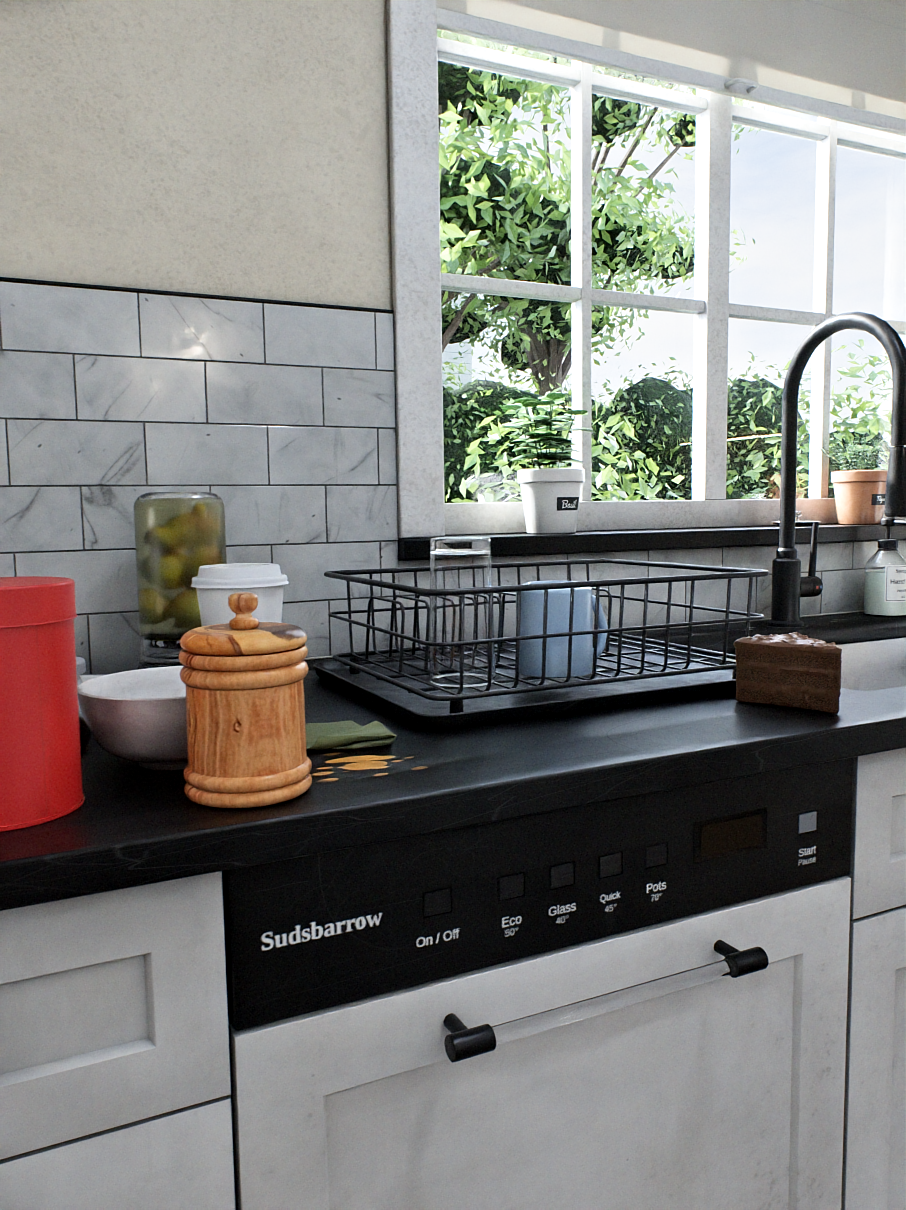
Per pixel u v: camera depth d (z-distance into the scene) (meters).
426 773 0.724
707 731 0.845
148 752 0.711
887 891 0.933
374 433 1.293
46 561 1.125
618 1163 0.820
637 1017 0.815
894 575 1.642
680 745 0.797
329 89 1.233
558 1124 0.787
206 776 0.647
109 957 0.606
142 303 1.148
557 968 0.764
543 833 0.747
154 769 0.745
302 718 0.675
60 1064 0.603
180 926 0.625
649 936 0.804
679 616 1.555
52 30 1.087
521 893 0.742
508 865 0.735
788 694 0.931
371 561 1.308
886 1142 0.964
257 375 1.217
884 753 0.914
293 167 1.221
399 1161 0.723
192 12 1.152
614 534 1.457
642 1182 0.834
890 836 0.928
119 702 0.698
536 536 1.396
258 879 0.647
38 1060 0.599
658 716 0.908
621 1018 0.807
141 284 1.153
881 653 1.601
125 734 0.706
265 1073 0.661
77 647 1.149
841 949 0.911
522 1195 0.777
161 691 0.832
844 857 0.902
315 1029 0.675
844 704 0.949
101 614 1.158
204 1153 0.647
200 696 0.644
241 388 1.209
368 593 1.310
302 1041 0.672
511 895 0.738
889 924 0.937
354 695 1.031
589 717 0.908
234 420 1.208
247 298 1.202
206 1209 0.651
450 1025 0.712
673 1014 0.833
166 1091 0.630
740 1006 0.868
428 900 0.706
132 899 0.610
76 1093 0.605
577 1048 0.789
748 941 0.856
